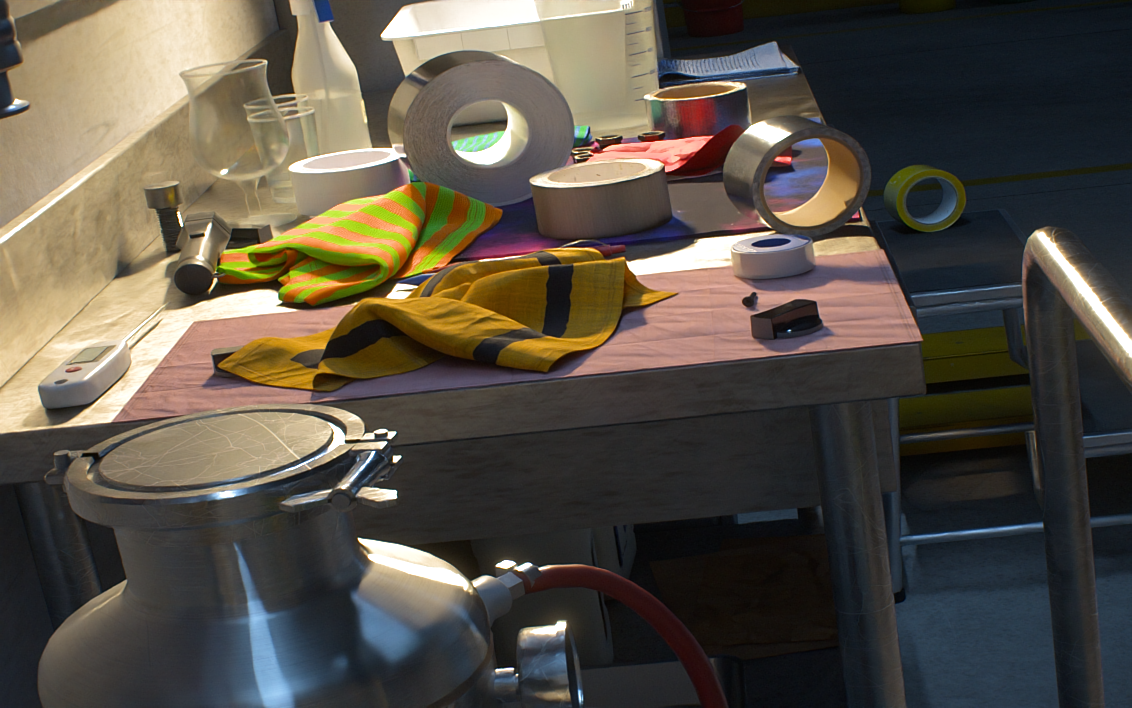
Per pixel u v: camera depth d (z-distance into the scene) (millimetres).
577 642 2323
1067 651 1174
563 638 946
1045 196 5176
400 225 1654
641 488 1499
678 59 2545
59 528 1366
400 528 1518
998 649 2706
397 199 1687
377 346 1341
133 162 1818
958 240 2987
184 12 2141
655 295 1443
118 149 1799
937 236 3025
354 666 887
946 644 2741
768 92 2227
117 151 1789
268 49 2446
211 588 901
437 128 1765
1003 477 3314
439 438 1302
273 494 878
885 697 1381
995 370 3728
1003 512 3169
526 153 1788
